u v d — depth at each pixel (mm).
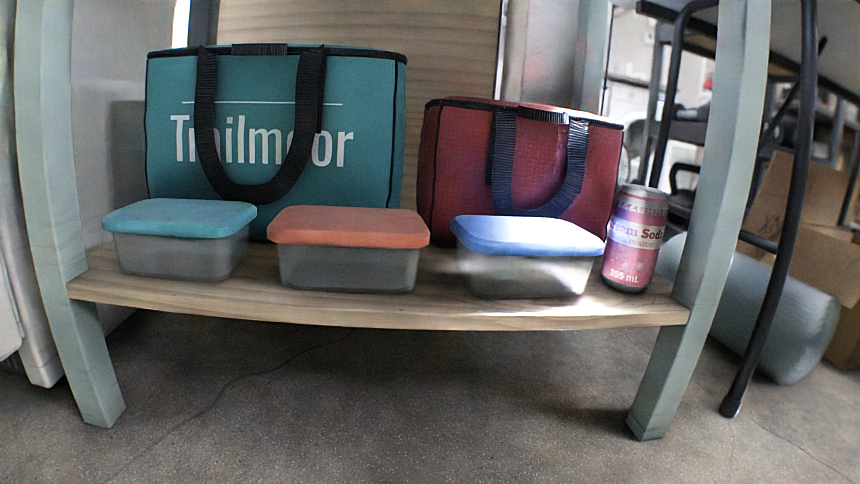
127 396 422
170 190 437
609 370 602
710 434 437
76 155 408
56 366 370
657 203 387
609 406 511
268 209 456
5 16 245
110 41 438
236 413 441
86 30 382
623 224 409
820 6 425
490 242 355
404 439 439
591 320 369
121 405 391
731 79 321
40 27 233
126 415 390
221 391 475
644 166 1282
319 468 380
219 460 364
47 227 286
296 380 525
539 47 713
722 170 342
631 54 3173
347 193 460
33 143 262
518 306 375
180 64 399
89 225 449
